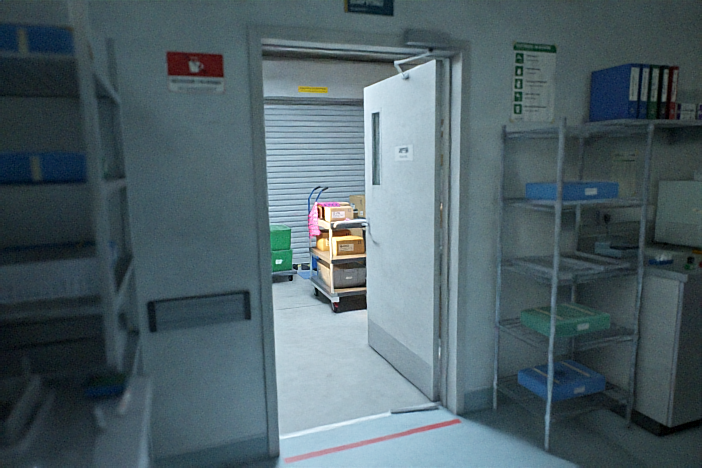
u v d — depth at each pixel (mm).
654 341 2496
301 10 2190
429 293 2887
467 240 2676
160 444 2247
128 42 1970
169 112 2060
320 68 6469
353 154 7169
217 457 2349
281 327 4378
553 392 2517
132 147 2029
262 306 2310
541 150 2764
